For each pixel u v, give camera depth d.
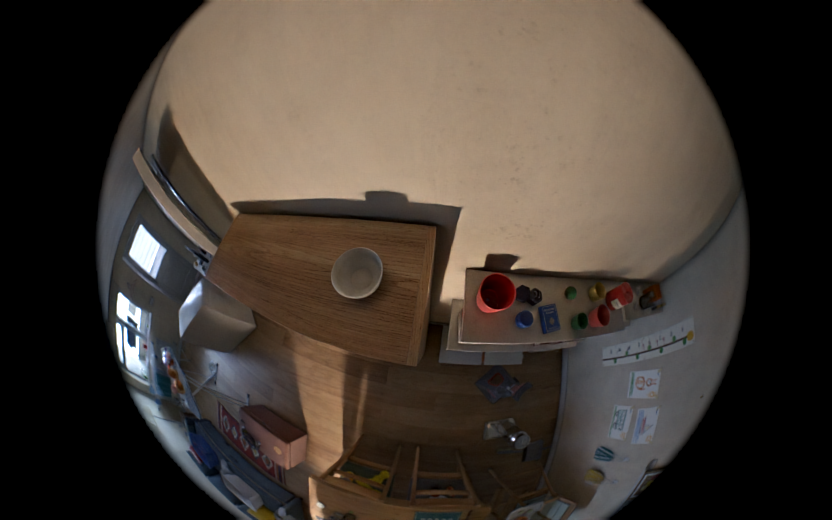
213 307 0.946
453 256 0.543
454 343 0.781
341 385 1.328
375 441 1.023
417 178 0.322
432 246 0.384
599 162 0.198
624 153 0.158
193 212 0.566
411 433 1.092
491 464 0.822
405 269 0.357
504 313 0.510
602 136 0.160
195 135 0.167
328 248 0.386
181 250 1.357
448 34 0.114
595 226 0.321
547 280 0.559
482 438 1.022
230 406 0.827
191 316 0.712
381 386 1.351
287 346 1.482
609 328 0.425
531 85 0.147
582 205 0.286
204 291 0.907
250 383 1.134
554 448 0.739
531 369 1.361
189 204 0.490
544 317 0.473
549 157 0.230
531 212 0.341
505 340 0.465
